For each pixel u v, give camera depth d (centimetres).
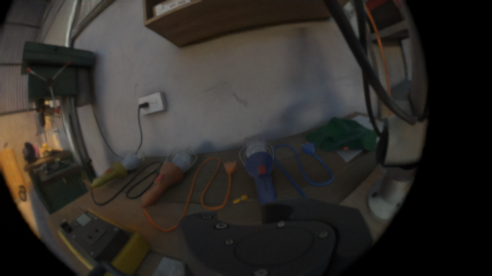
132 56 60.4
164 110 58.3
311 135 37.6
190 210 22.8
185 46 54.4
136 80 60.6
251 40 48.8
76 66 53.9
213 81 53.0
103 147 71.3
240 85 51.0
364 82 5.1
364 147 16.8
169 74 56.6
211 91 53.5
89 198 23.7
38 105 28.9
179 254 11.1
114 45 63.2
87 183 46.4
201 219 6.2
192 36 47.5
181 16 32.6
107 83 65.7
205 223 5.4
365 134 19.0
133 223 17.9
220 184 31.1
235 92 51.6
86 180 46.5
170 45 55.7
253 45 48.8
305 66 44.9
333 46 40.6
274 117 49.1
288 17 41.2
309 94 45.3
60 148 102.8
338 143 26.3
